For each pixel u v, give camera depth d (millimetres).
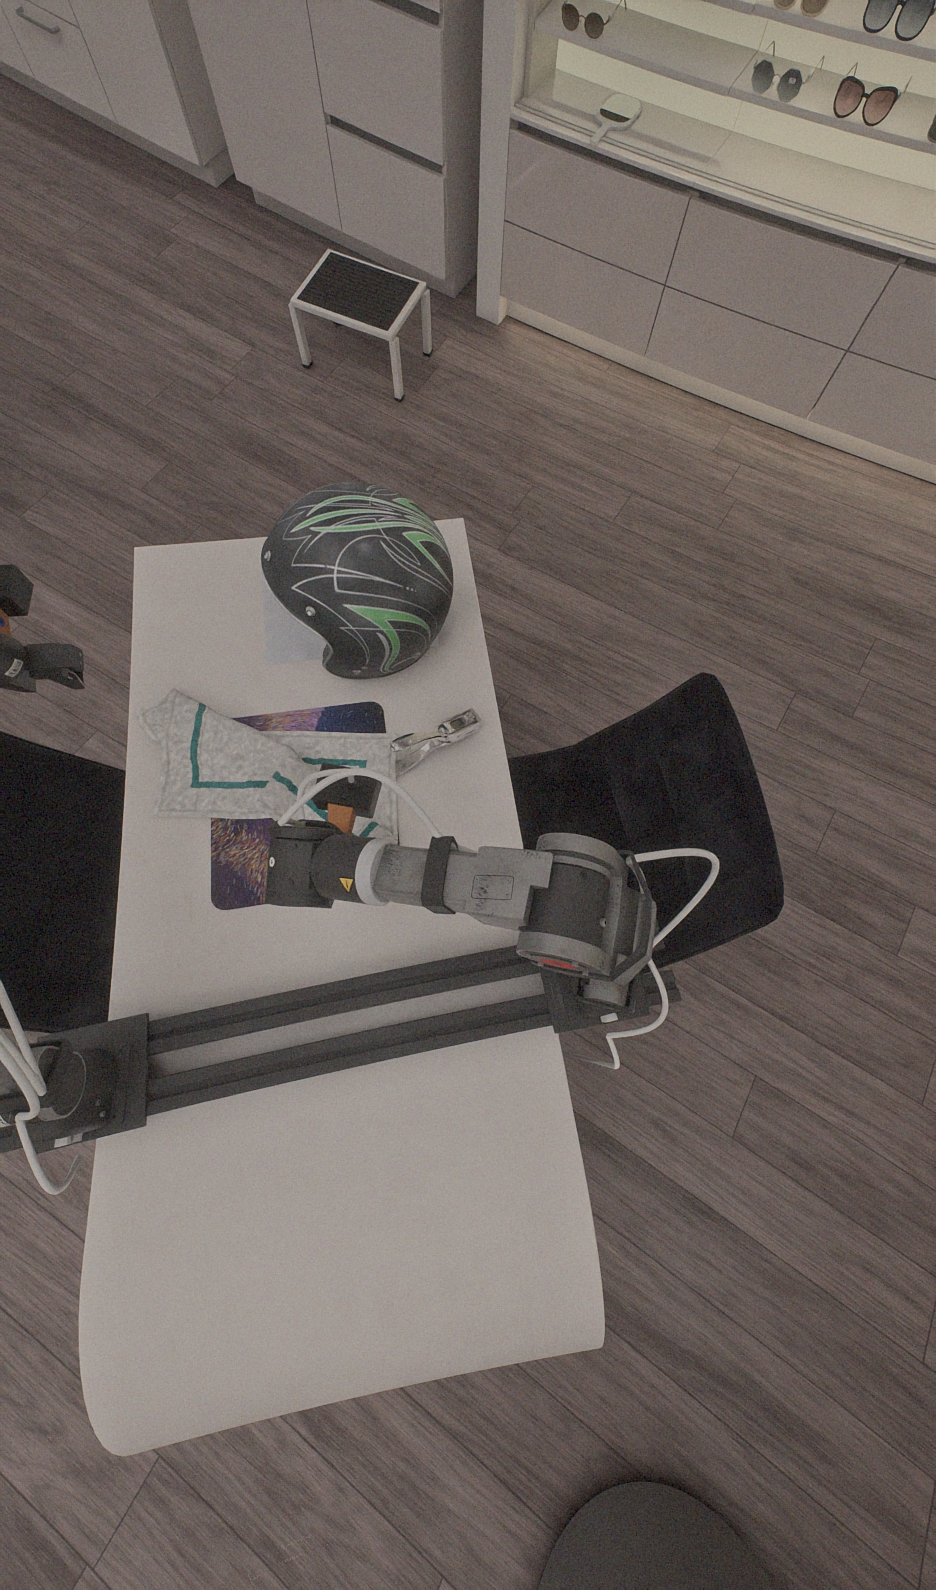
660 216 1938
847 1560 1251
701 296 2034
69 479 2166
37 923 1109
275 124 2329
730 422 2284
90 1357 745
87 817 1177
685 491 2173
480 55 2052
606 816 1223
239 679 1038
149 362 2366
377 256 2555
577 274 2173
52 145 2767
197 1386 761
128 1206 776
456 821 950
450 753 992
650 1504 1193
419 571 860
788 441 2250
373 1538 1248
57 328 2413
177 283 2513
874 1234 1414
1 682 700
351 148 2241
